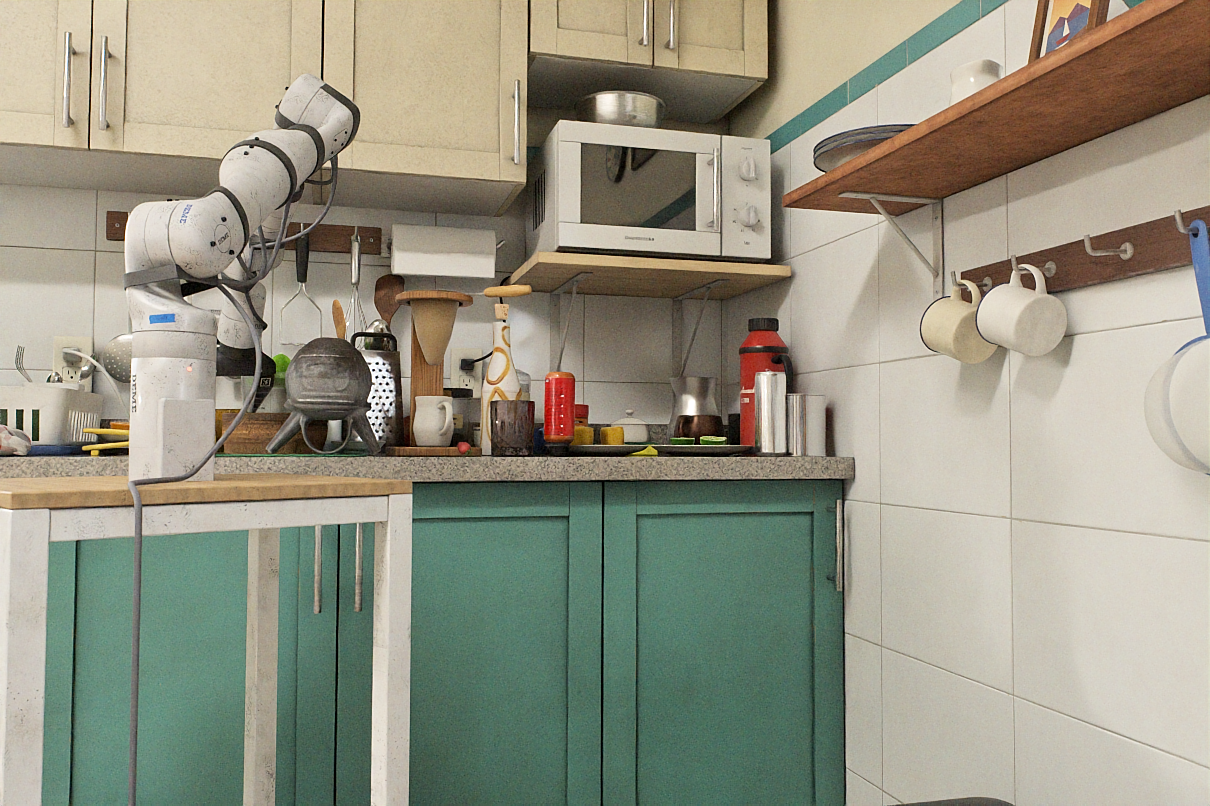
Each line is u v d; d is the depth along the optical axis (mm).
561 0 2041
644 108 2083
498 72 1998
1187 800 1123
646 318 2396
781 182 2167
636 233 1999
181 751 1549
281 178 1300
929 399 1620
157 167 1896
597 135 1984
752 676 1819
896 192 1551
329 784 1600
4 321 2014
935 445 1601
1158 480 1170
